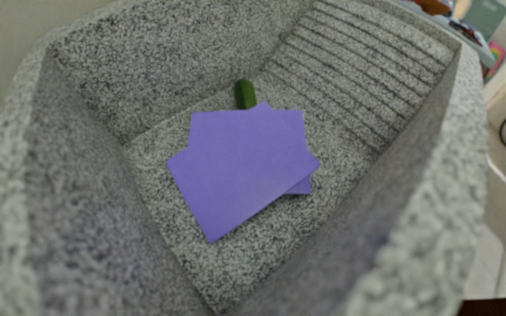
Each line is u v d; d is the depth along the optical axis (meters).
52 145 0.110
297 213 0.324
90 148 0.195
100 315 0.065
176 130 0.413
